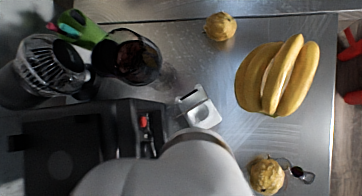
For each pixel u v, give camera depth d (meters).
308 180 0.411
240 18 0.458
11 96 0.387
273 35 0.438
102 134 0.303
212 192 0.098
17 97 0.390
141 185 0.107
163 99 0.496
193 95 0.464
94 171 0.124
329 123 0.406
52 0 0.650
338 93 1.086
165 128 0.456
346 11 0.408
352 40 0.963
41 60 0.368
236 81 0.426
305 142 0.415
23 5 0.554
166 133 0.460
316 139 0.411
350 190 1.057
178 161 0.127
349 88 1.074
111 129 0.302
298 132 0.419
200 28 0.479
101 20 0.549
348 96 1.046
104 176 0.115
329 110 0.407
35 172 0.325
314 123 0.413
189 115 0.456
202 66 0.475
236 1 0.461
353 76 1.072
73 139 0.309
